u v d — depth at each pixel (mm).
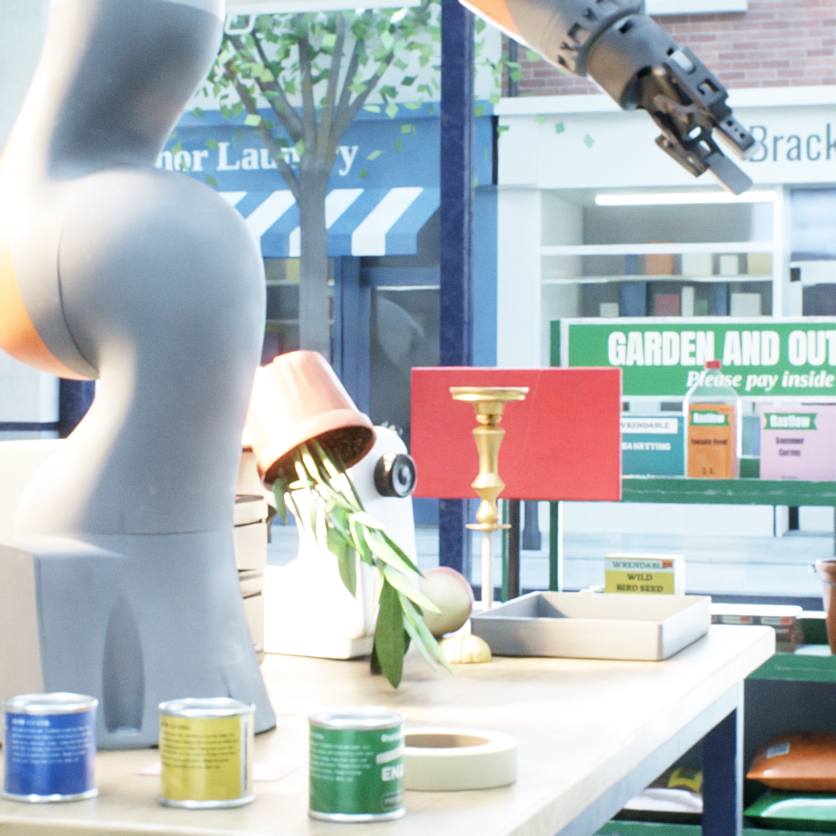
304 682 2012
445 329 5071
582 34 1910
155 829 1334
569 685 1998
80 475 1661
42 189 1691
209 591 1684
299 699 1898
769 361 4701
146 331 1645
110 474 1654
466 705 1865
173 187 1676
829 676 4254
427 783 1455
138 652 1646
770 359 4701
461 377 2672
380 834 1310
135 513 1656
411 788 1457
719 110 1853
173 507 1666
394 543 2003
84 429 1676
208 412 1669
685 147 1922
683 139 1963
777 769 4364
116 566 1651
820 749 4381
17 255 1686
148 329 1644
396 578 1902
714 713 2294
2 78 5280
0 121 5283
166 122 1760
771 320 4700
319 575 2193
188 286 1646
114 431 1655
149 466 1655
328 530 1976
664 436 4649
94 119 1702
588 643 2194
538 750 1627
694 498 4327
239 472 2035
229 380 1678
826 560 4508
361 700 1893
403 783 1371
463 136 5055
